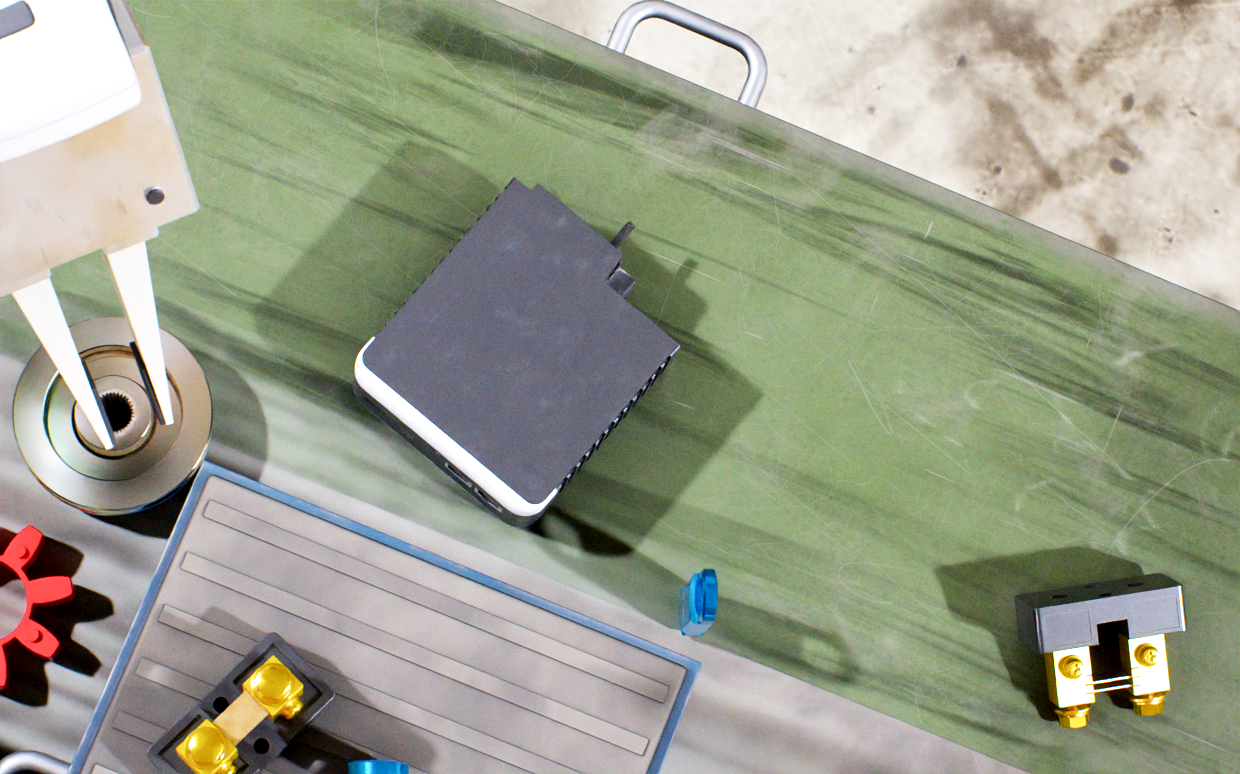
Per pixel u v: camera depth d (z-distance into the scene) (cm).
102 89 97.5
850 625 157.2
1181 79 223.4
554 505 156.4
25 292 111.9
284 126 158.0
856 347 159.9
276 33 158.8
